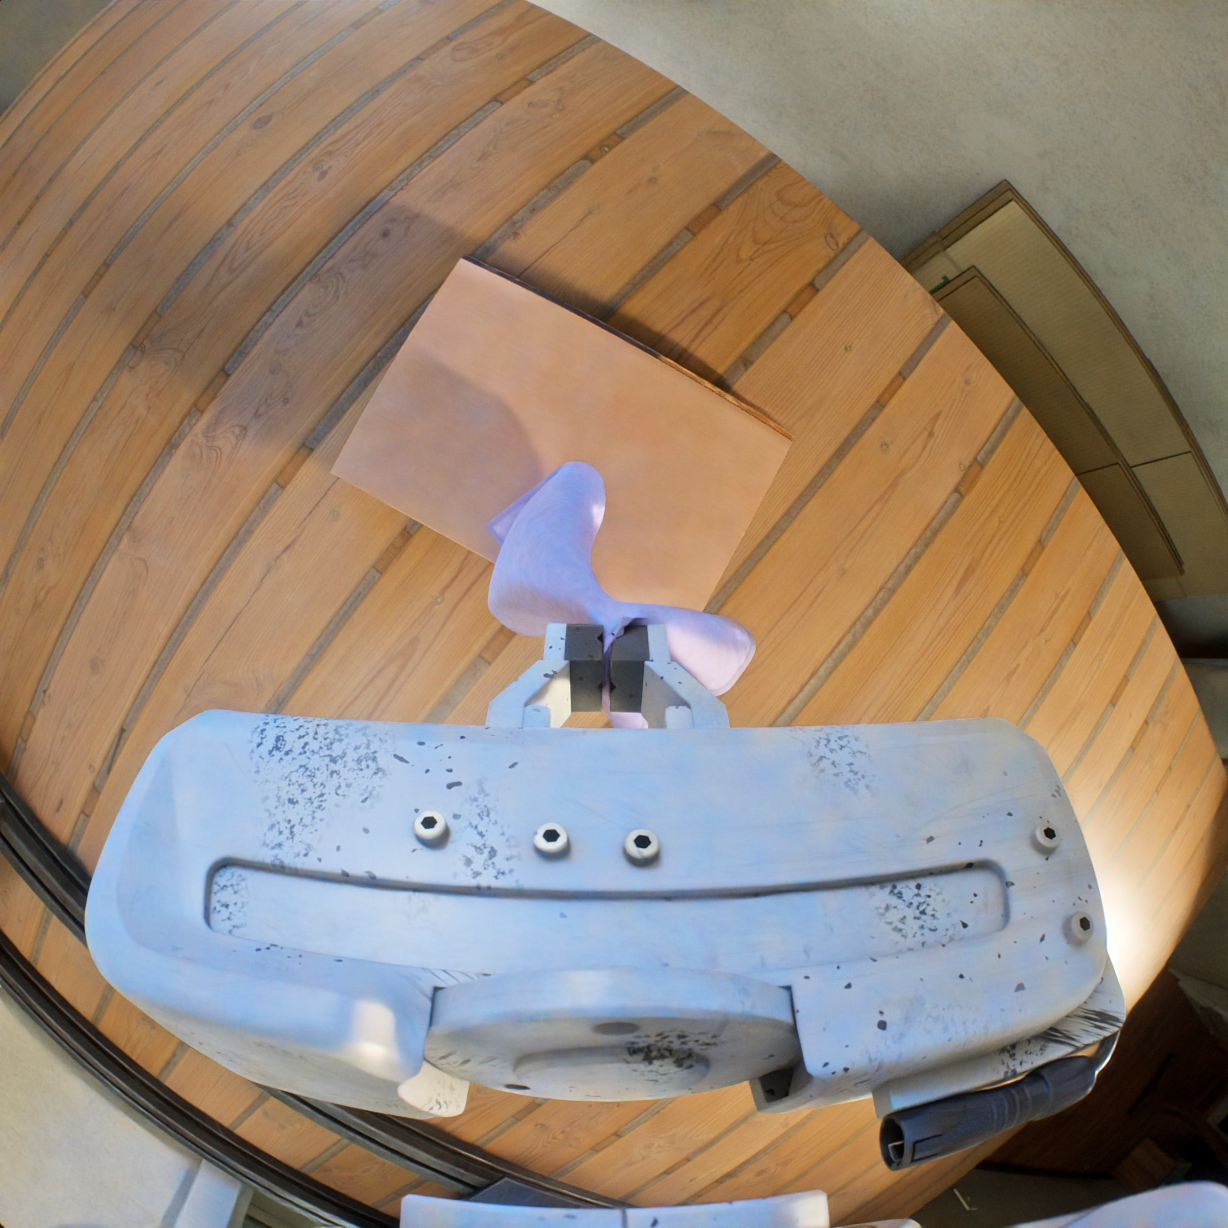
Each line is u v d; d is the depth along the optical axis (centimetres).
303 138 34.9
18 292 32.4
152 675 37.6
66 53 27.8
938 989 8.0
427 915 9.5
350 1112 38.6
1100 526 44.8
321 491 38.0
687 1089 9.9
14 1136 22.6
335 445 37.8
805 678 42.6
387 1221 43.0
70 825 37.4
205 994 6.6
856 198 83.8
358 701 39.5
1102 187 47.3
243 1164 38.2
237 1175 37.8
